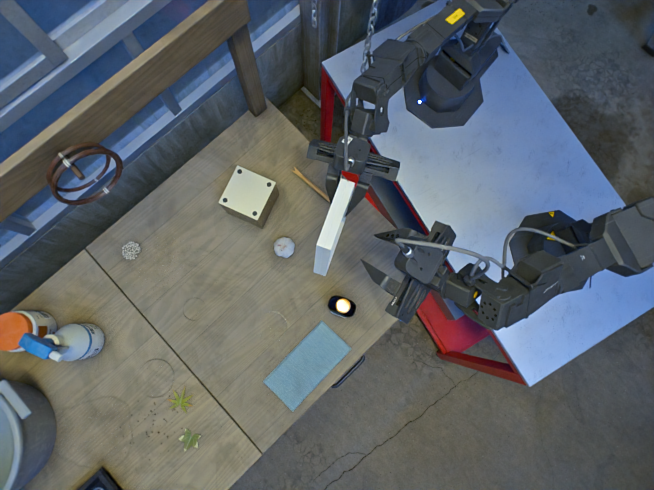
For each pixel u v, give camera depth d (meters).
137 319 1.081
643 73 2.102
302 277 1.105
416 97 1.182
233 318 1.085
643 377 1.852
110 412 1.042
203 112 1.606
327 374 1.063
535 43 2.122
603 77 2.096
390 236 0.679
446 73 1.095
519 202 1.143
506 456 1.789
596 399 1.833
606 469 1.786
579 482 1.776
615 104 2.071
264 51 1.598
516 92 1.198
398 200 1.713
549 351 1.077
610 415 1.823
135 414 1.042
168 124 1.508
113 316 1.081
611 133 2.045
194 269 1.105
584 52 2.117
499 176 1.155
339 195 0.693
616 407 1.829
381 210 1.773
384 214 1.763
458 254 1.117
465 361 1.479
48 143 0.684
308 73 1.905
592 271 0.642
